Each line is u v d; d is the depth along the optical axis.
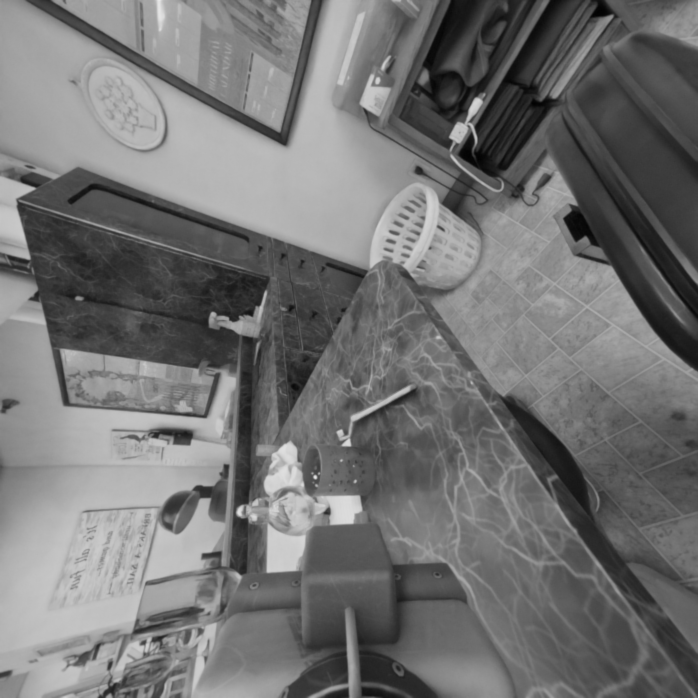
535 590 0.183
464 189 1.620
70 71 1.090
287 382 0.871
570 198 1.136
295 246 1.639
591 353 0.980
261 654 0.095
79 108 1.150
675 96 0.247
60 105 1.139
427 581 0.124
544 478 0.194
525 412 0.385
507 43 0.993
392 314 0.376
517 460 0.204
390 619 0.096
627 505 0.850
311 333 1.102
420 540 0.267
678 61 0.265
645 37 0.283
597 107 0.292
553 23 0.991
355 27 1.071
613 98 0.281
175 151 1.275
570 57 1.029
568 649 0.167
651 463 0.824
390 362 0.360
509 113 1.096
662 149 0.243
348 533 0.122
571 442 0.983
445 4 0.880
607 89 0.288
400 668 0.084
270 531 0.649
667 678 0.138
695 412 0.777
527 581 0.187
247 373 1.230
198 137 1.257
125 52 1.061
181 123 1.219
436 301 1.691
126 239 1.072
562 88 1.065
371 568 0.100
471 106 1.068
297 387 0.888
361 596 0.097
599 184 0.284
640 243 0.249
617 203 0.271
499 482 0.212
